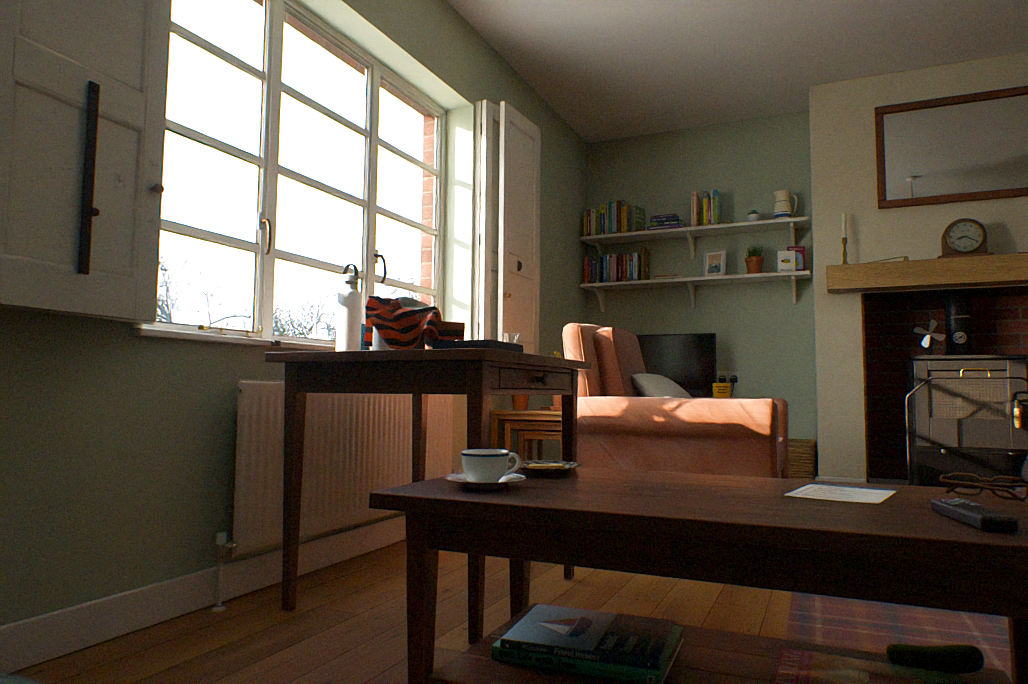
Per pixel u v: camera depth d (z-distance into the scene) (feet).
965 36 11.795
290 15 8.582
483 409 5.629
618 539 3.491
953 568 2.892
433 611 3.995
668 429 8.402
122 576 5.708
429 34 10.374
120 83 5.271
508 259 11.600
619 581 7.424
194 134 7.140
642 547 3.438
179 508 6.224
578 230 16.341
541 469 4.666
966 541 2.744
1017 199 12.173
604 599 6.774
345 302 6.851
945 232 12.208
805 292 14.733
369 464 8.410
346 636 5.691
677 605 6.599
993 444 11.805
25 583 5.021
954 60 12.648
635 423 8.558
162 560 6.053
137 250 5.381
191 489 6.345
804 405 14.580
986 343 13.281
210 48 7.351
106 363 5.629
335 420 7.858
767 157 15.257
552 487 4.194
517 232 11.978
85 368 5.468
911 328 13.826
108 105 5.168
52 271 4.749
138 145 5.426
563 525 3.442
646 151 16.417
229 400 6.772
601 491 4.042
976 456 12.996
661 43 12.149
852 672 3.773
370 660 5.189
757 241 15.217
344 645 5.489
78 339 5.423
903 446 13.735
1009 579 2.809
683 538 3.359
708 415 8.203
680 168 16.048
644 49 12.368
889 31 11.663
